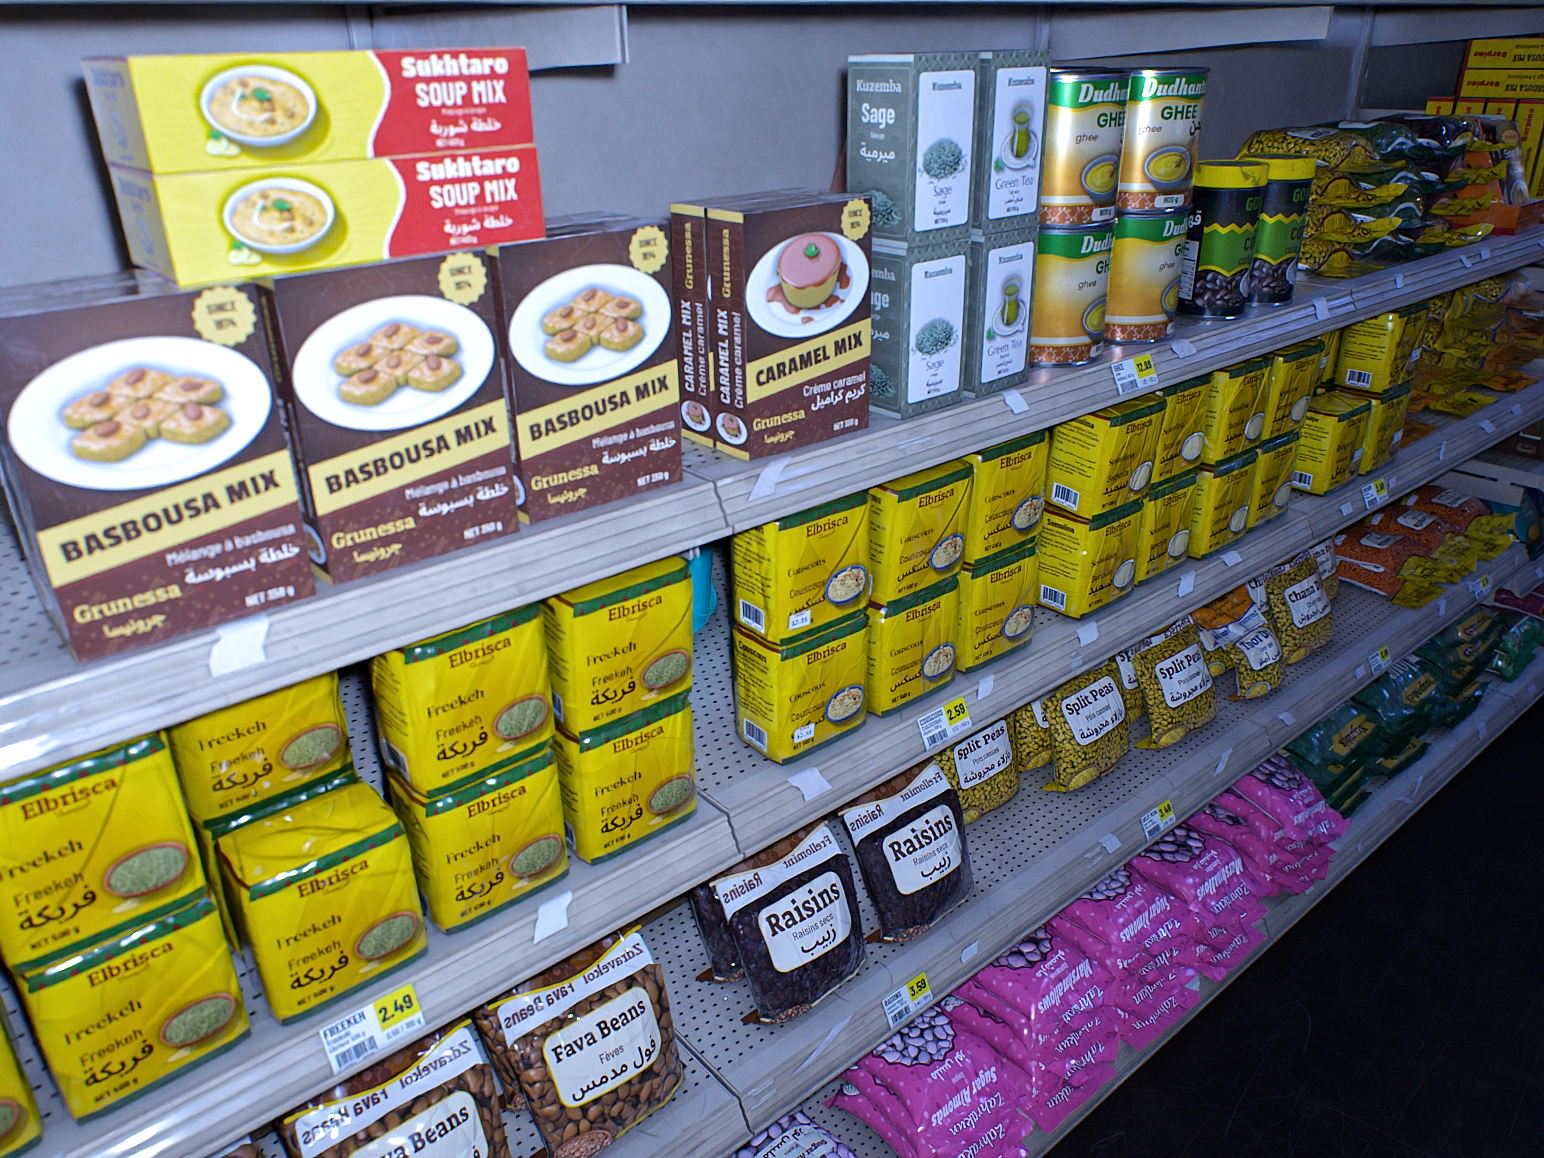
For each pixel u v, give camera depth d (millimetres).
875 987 1145
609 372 717
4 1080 610
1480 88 1718
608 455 736
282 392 605
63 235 879
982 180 873
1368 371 1490
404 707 706
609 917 831
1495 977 1740
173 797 621
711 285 790
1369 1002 1700
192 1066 678
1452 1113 1525
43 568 553
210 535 583
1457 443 1683
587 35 738
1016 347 963
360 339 606
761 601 901
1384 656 1754
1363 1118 1520
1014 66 854
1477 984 1728
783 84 1267
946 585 1013
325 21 950
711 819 891
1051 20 1495
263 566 606
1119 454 1109
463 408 657
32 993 604
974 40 1432
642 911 839
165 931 641
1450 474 2152
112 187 890
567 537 714
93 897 609
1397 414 1537
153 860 624
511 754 761
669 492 764
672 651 814
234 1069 682
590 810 821
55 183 866
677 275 816
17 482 531
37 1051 696
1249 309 1227
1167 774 1462
